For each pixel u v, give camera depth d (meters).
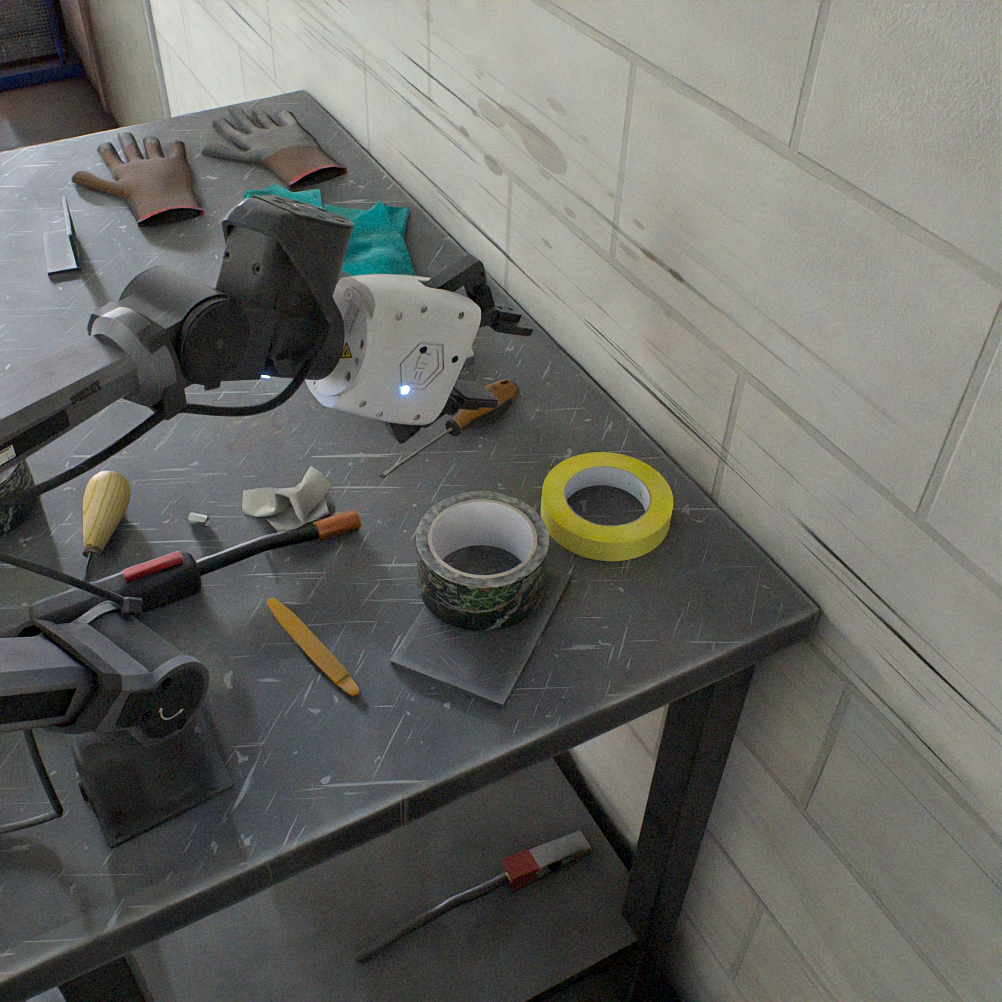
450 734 0.829
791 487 0.907
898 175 0.703
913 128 0.680
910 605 0.820
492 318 0.791
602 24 0.945
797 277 0.820
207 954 1.348
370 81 1.467
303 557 0.968
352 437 1.089
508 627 0.899
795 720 1.012
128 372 0.577
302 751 0.820
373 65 1.440
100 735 0.732
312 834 0.769
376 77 1.444
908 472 0.778
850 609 0.887
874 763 0.923
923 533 0.784
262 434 1.094
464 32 1.180
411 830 1.469
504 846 1.451
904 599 0.824
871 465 0.811
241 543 0.981
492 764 0.819
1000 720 0.772
